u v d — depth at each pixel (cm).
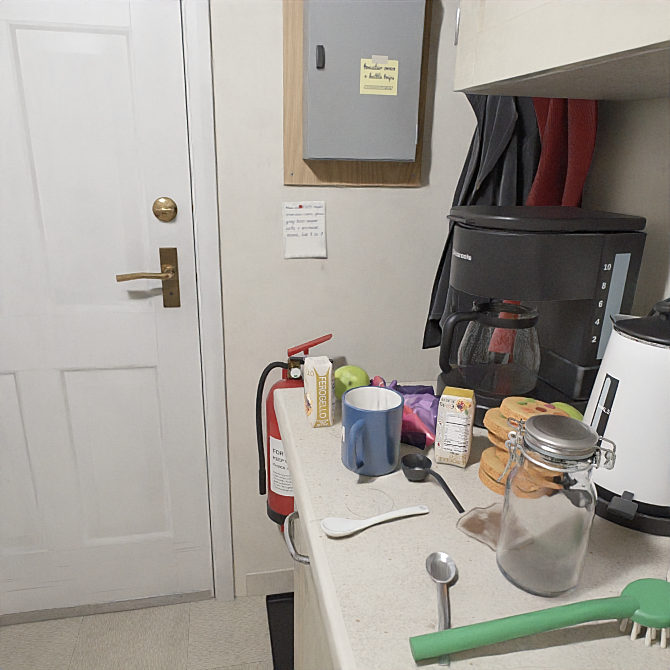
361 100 124.8
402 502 67.5
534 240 76.0
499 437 69.3
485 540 61.2
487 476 71.0
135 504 156.7
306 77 123.6
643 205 92.9
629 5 50.4
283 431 84.8
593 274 79.7
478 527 63.2
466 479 72.6
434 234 147.8
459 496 69.0
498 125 118.2
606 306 82.1
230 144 131.0
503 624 46.8
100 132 125.4
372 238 144.9
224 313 143.6
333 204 140.1
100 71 121.7
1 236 127.9
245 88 127.8
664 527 62.0
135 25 119.9
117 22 119.1
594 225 77.2
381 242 145.7
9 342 135.7
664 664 46.7
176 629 160.7
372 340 154.1
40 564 156.5
